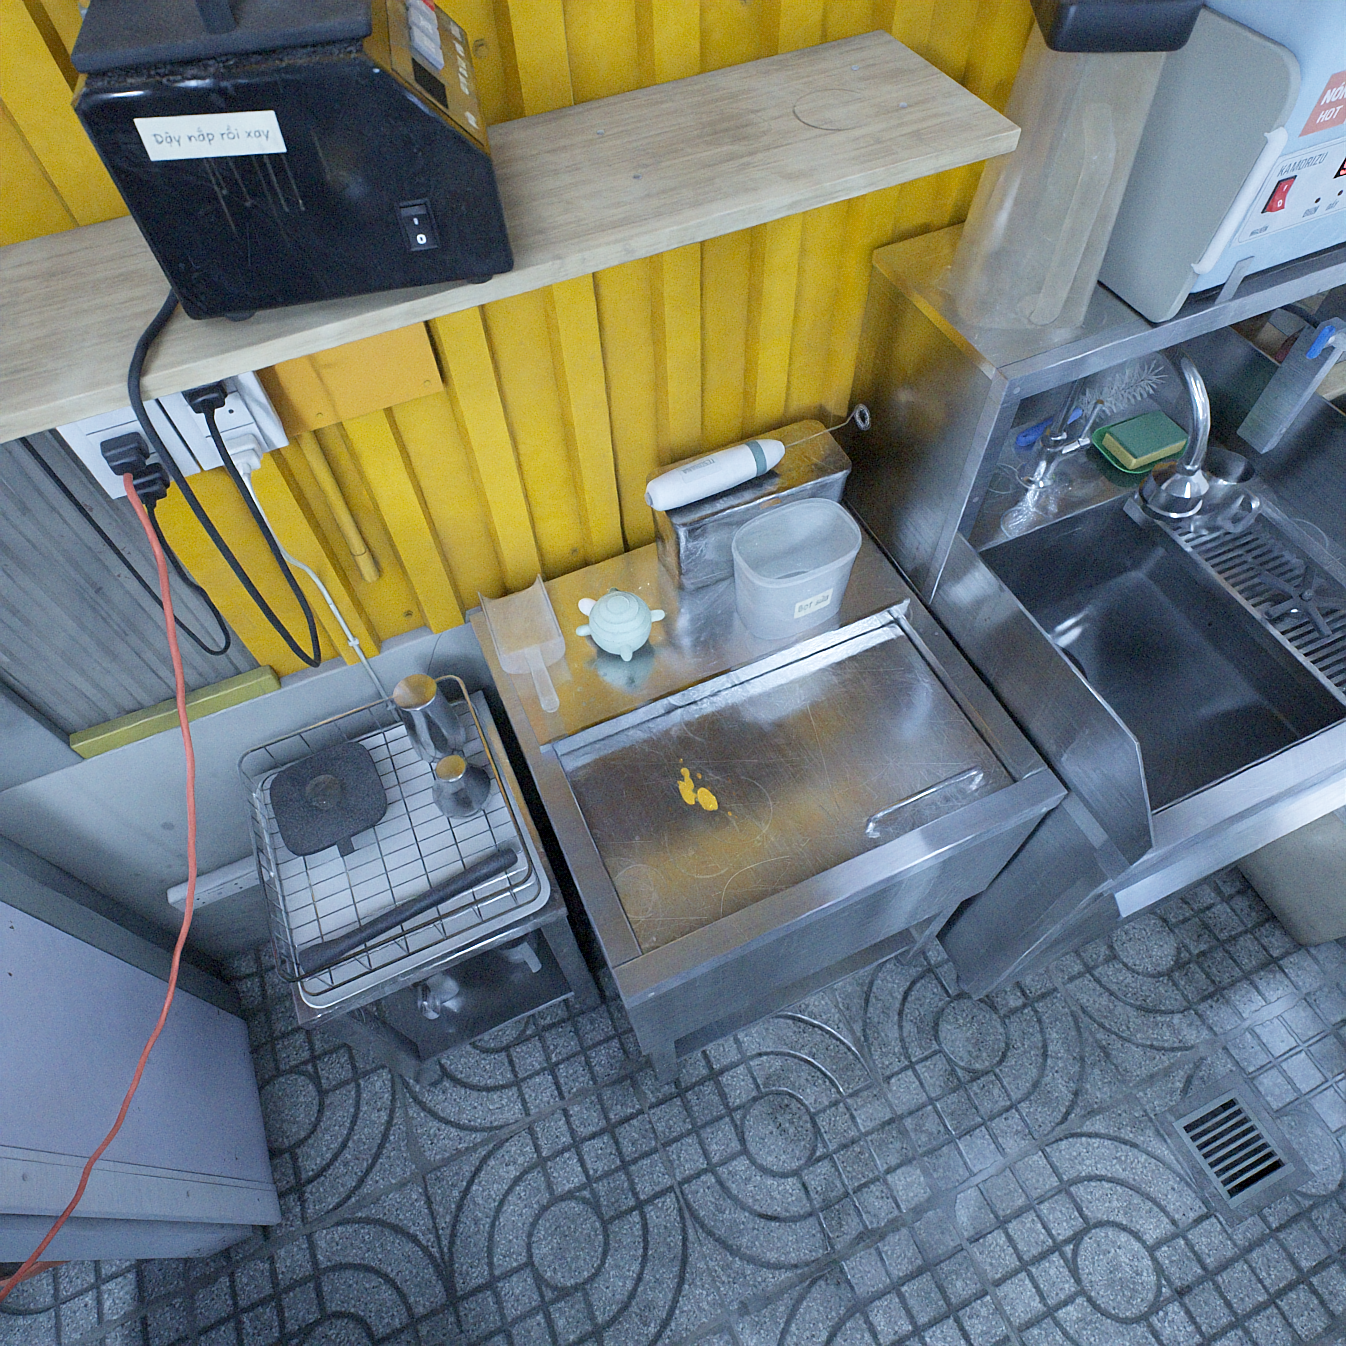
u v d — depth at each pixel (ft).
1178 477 3.537
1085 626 4.893
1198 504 3.631
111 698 3.703
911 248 3.346
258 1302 4.720
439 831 4.049
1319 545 4.063
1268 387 4.010
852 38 2.732
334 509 3.328
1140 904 3.612
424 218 1.848
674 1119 5.137
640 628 3.628
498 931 3.796
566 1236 4.838
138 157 1.666
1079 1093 5.142
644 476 3.983
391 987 3.706
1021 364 2.958
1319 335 3.567
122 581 3.268
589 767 3.629
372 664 4.087
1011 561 4.356
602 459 3.695
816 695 3.783
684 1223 4.853
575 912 5.830
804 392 3.996
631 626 3.603
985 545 4.160
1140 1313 4.570
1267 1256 4.686
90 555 3.148
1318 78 2.479
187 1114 4.381
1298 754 3.484
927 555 3.804
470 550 3.885
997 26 2.930
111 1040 3.979
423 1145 5.106
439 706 3.888
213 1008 5.130
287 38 1.612
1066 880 3.727
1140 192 2.933
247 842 4.783
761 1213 4.867
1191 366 3.352
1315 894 5.242
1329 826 4.939
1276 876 5.509
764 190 2.270
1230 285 3.054
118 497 3.007
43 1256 3.579
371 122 1.701
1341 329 3.576
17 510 2.890
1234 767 4.395
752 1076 5.249
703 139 2.422
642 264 3.145
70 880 4.351
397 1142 5.118
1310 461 4.039
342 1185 5.008
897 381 3.531
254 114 1.647
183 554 3.280
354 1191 4.990
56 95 2.069
